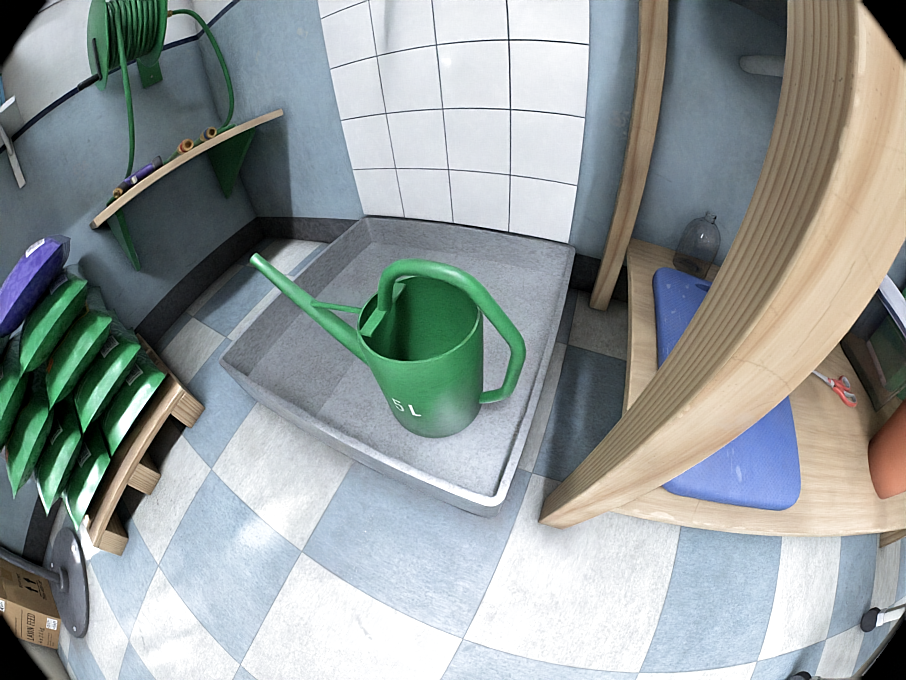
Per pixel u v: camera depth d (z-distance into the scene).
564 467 0.471
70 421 0.270
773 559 0.248
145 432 0.435
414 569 0.380
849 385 0.239
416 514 0.440
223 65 0.491
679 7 0.188
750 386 0.081
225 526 0.408
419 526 0.427
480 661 0.272
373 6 0.363
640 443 0.147
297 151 0.752
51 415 0.212
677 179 0.441
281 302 0.651
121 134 0.395
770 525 0.181
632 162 0.424
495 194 0.650
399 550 0.401
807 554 0.209
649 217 0.531
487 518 0.429
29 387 0.179
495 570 0.372
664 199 0.486
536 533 0.404
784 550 0.247
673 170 0.433
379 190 0.763
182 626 0.238
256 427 0.556
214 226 0.901
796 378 0.066
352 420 0.518
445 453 0.469
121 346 0.390
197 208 0.802
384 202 0.789
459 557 0.390
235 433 0.546
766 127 0.255
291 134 0.707
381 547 0.404
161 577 0.299
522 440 0.383
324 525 0.427
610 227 0.561
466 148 0.588
